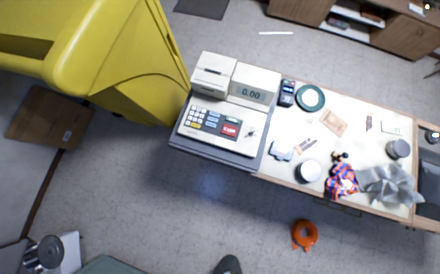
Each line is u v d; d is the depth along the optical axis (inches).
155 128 67.95
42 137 52.99
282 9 74.87
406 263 53.74
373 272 53.50
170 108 52.85
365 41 75.20
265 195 61.03
